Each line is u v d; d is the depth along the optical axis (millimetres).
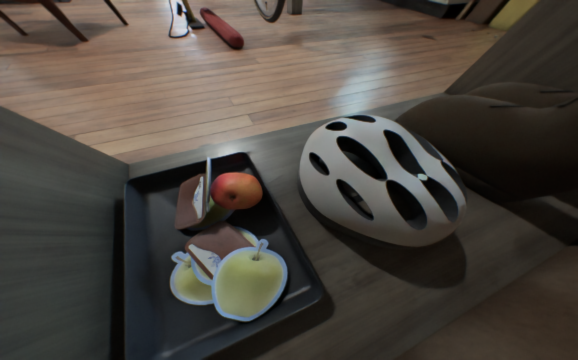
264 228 231
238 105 589
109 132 495
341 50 901
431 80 732
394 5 1554
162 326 171
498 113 210
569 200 273
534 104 243
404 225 147
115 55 794
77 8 1228
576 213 260
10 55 765
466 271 210
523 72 329
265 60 805
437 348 159
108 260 184
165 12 1228
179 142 479
